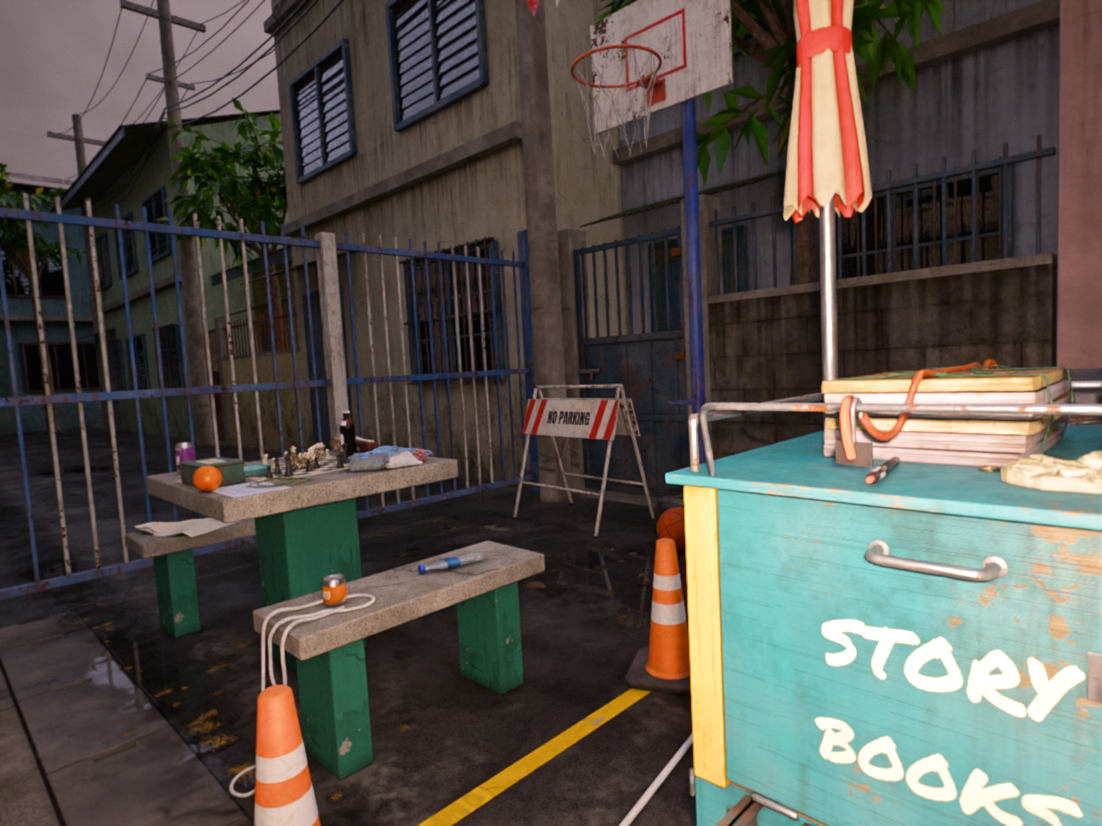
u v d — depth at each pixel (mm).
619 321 4800
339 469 2348
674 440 4539
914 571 578
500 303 5588
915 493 571
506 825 1497
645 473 4745
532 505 4905
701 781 786
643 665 2198
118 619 2958
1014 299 3055
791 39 4201
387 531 4337
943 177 3262
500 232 5526
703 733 754
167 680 2322
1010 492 556
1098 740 497
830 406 591
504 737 1853
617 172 6035
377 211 6844
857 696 624
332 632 1627
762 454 837
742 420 4101
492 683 2118
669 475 735
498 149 5407
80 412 3157
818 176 1055
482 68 5405
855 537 611
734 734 725
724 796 759
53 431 3083
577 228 5656
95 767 1812
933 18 4015
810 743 662
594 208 5812
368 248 4233
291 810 1222
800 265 4289
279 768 1216
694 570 742
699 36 3323
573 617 2701
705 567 731
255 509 1924
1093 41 2777
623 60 3665
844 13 1057
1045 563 510
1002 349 3106
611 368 4888
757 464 763
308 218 7691
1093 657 493
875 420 750
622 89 3688
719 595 725
